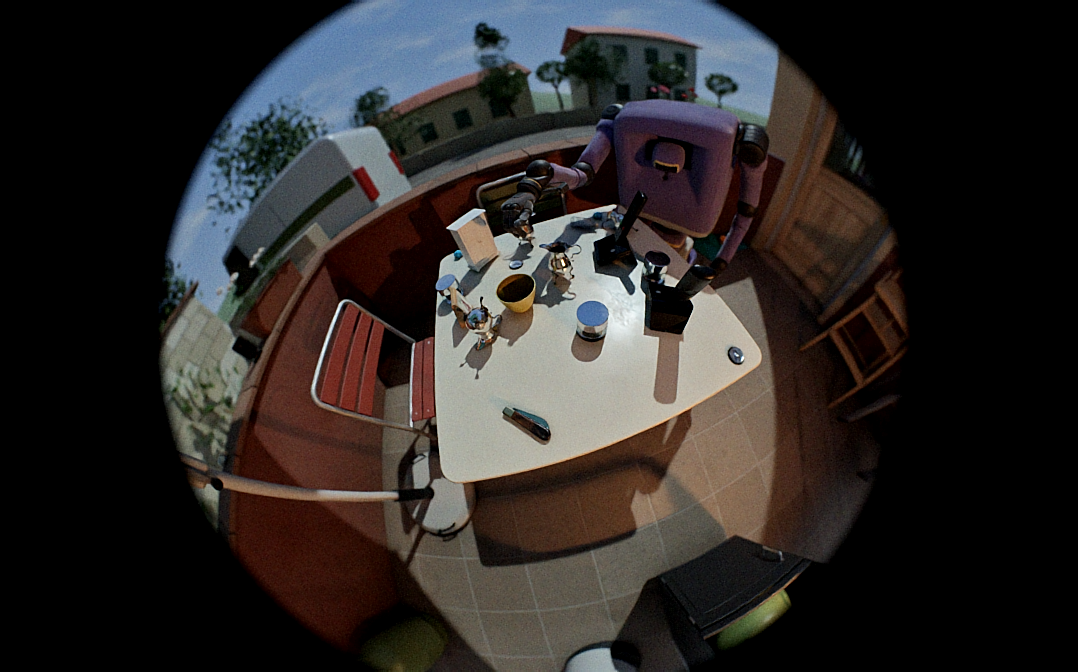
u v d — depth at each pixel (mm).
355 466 883
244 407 397
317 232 1162
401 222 1088
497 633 454
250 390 441
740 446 755
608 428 370
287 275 765
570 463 954
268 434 467
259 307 573
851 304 560
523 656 352
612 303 523
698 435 864
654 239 631
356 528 666
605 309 440
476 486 961
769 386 850
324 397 477
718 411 893
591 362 451
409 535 818
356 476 856
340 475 758
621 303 517
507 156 1031
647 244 623
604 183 1167
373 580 533
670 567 540
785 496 499
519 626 479
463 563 718
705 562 422
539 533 781
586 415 393
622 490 825
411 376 904
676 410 354
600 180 1147
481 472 366
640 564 593
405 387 1391
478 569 695
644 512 738
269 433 474
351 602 339
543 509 848
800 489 472
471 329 469
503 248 752
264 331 602
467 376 492
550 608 533
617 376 421
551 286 596
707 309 453
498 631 462
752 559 282
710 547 531
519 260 685
